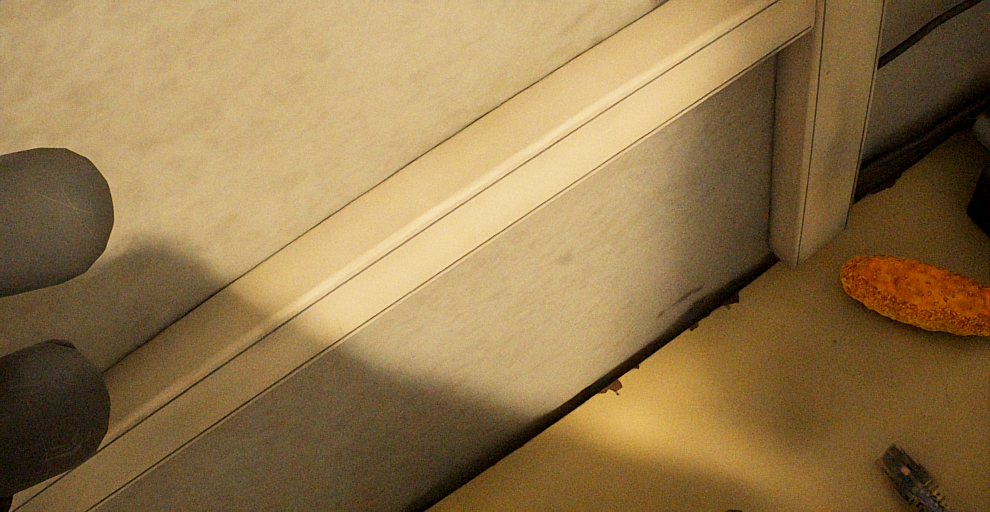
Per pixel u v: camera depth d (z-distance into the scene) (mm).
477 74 262
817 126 356
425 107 260
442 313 342
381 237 261
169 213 234
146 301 251
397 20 232
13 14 169
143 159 217
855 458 408
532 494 432
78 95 193
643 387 447
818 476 408
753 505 408
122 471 264
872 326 436
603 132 279
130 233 231
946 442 401
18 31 172
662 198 371
